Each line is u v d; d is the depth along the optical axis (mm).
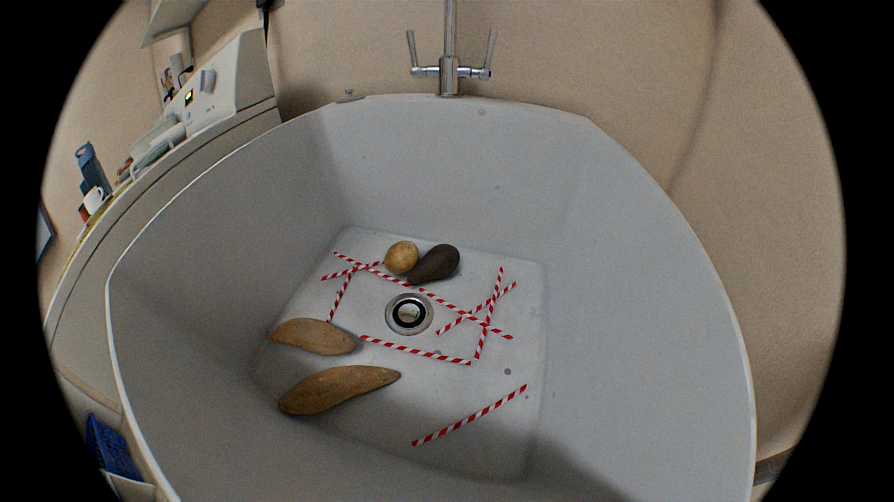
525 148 344
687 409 64
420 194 462
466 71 319
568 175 349
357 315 407
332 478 112
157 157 198
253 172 288
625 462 89
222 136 262
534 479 190
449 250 438
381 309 418
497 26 284
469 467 231
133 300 99
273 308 373
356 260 503
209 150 245
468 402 303
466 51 337
